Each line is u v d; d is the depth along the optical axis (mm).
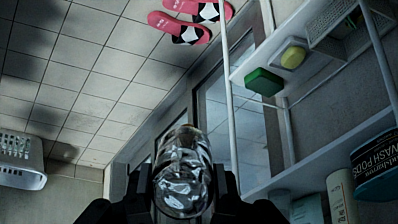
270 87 1144
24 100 2131
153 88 2088
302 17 958
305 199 962
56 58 1849
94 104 2192
